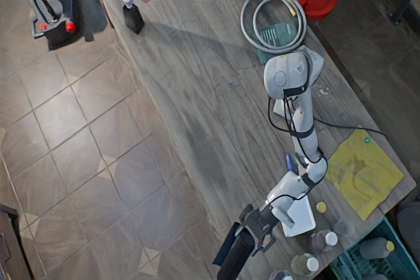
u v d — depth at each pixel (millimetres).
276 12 1678
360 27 2519
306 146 1010
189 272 2102
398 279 1865
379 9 2555
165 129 2338
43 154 2303
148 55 1626
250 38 1624
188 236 2157
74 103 2394
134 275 2102
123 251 2139
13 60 2487
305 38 1639
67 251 2142
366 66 2439
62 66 2470
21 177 2266
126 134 2332
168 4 1697
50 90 2421
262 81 1585
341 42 2490
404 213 1920
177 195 2223
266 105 1555
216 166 1486
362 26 2520
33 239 2166
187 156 1499
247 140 1515
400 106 2359
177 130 1530
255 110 1550
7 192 2241
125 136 2329
